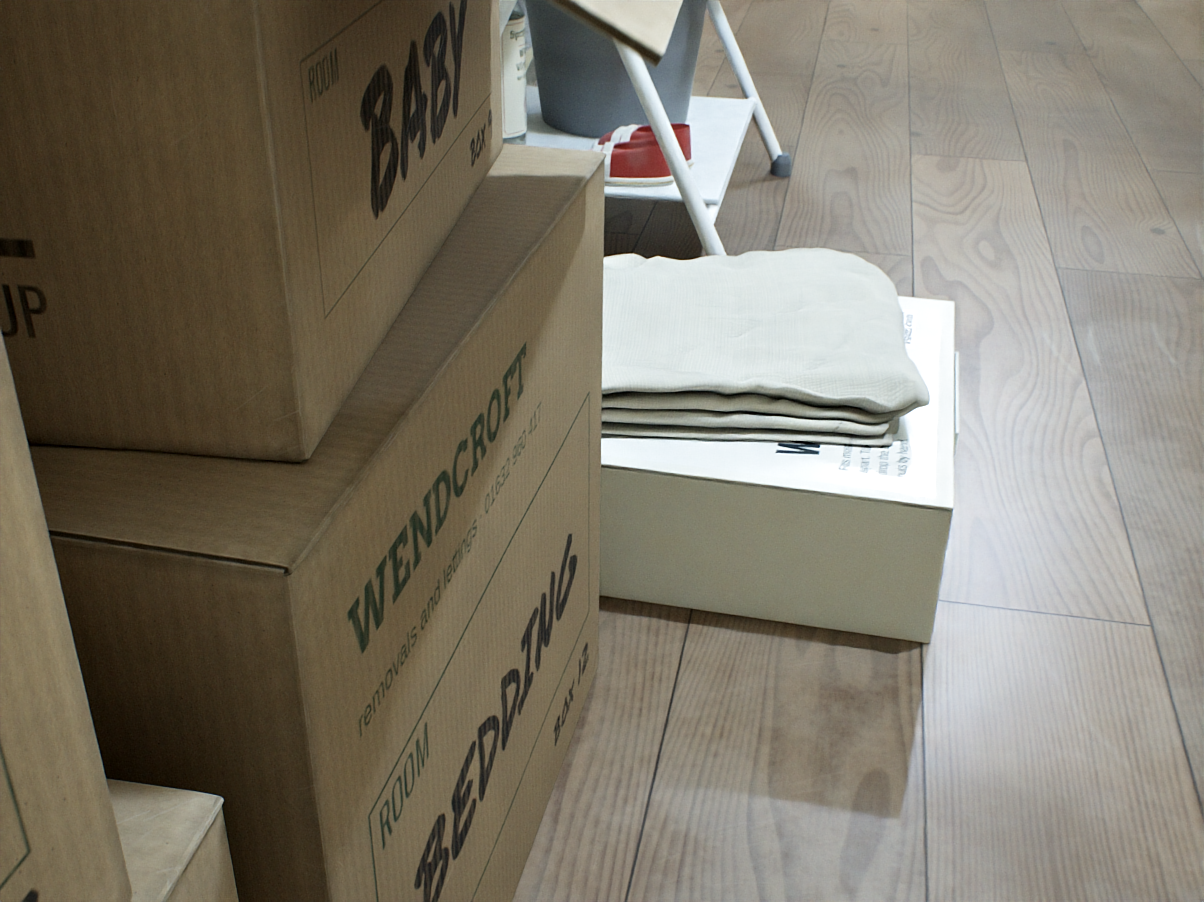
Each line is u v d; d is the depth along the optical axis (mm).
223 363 483
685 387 1093
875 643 1090
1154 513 1267
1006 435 1397
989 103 2524
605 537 1111
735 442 1108
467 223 734
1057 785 950
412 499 560
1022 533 1234
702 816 920
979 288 1740
